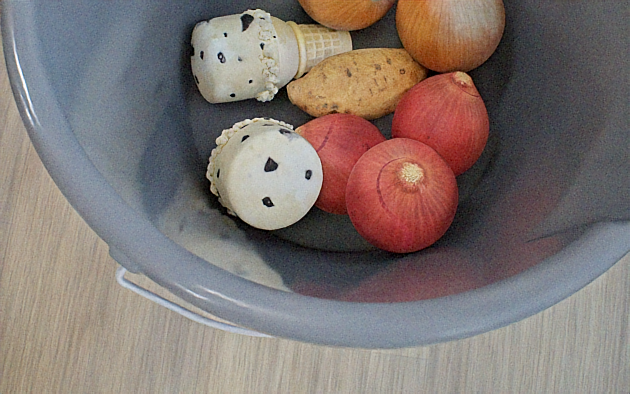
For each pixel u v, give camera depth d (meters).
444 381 0.462
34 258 0.487
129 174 0.301
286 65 0.466
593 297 0.476
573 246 0.251
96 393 0.461
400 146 0.382
